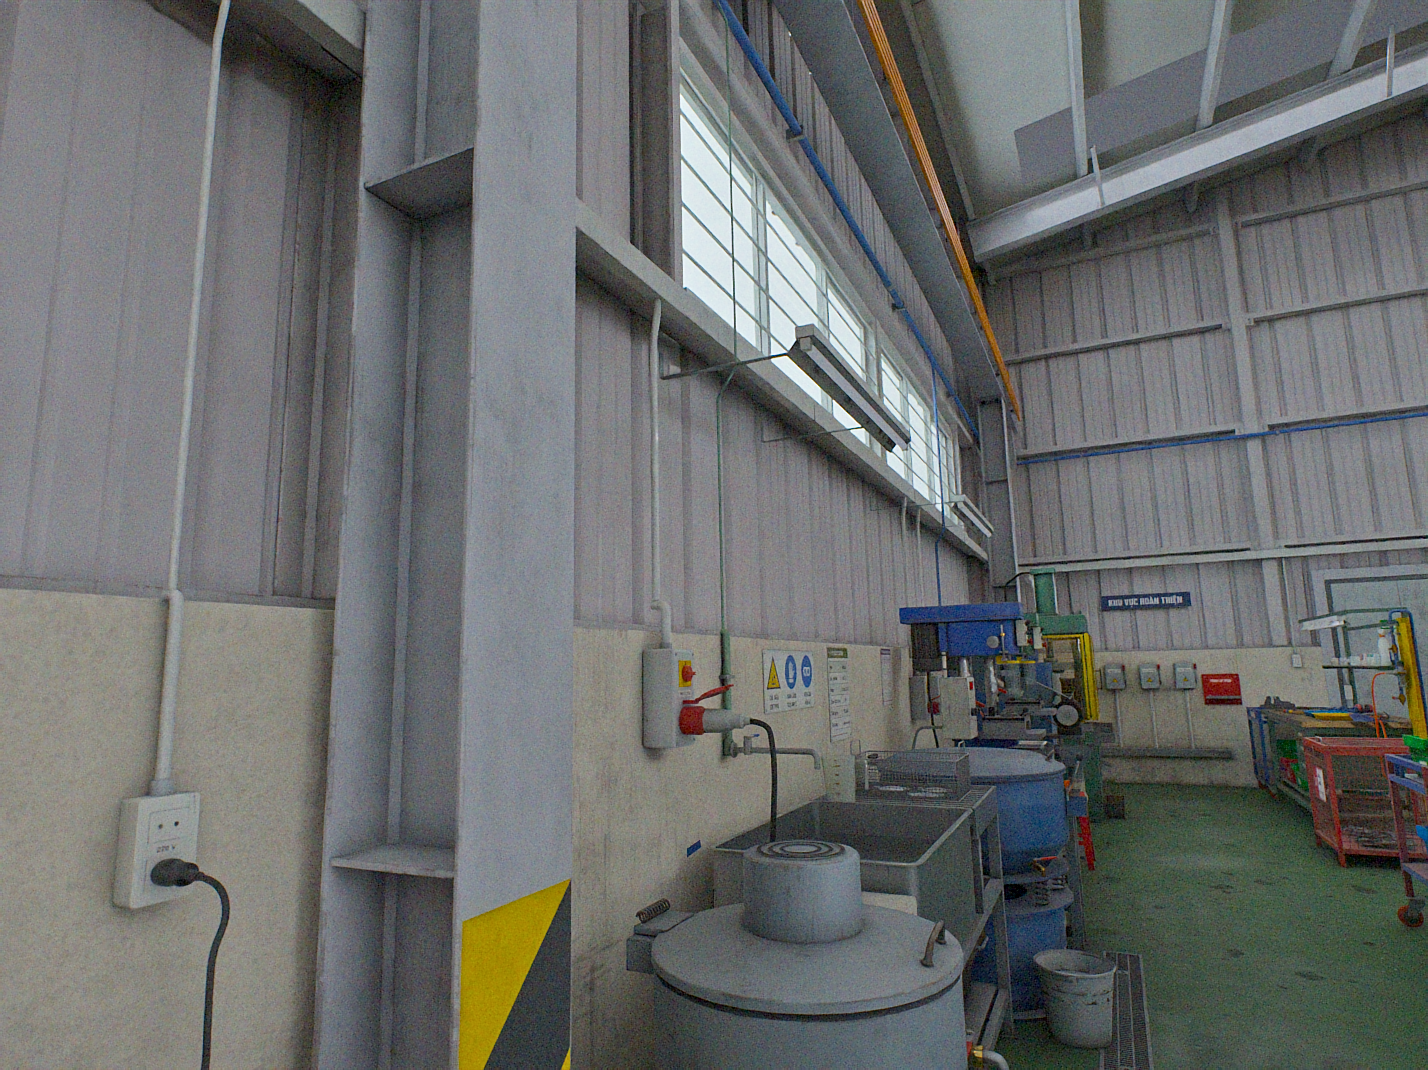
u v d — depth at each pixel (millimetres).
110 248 1196
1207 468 9146
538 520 1268
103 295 1182
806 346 2244
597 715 1924
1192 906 4399
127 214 1222
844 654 3736
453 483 1312
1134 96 7726
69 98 1164
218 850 1096
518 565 1215
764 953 1393
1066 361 9953
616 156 2580
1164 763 8806
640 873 2032
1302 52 7530
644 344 2635
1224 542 8987
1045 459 9693
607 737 1953
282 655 1206
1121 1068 2664
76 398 1138
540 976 1177
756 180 3593
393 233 1379
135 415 1207
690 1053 1321
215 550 1301
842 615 4342
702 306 2549
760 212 3441
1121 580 9371
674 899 2170
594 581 2256
